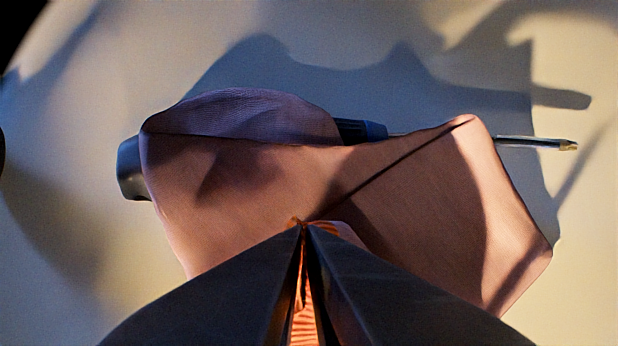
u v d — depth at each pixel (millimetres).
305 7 169
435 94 184
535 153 198
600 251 205
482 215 176
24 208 121
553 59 211
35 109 123
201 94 122
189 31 151
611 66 229
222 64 156
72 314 128
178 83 149
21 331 117
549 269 194
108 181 138
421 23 187
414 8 187
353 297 57
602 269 205
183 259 129
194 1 152
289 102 132
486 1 202
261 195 135
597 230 206
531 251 182
